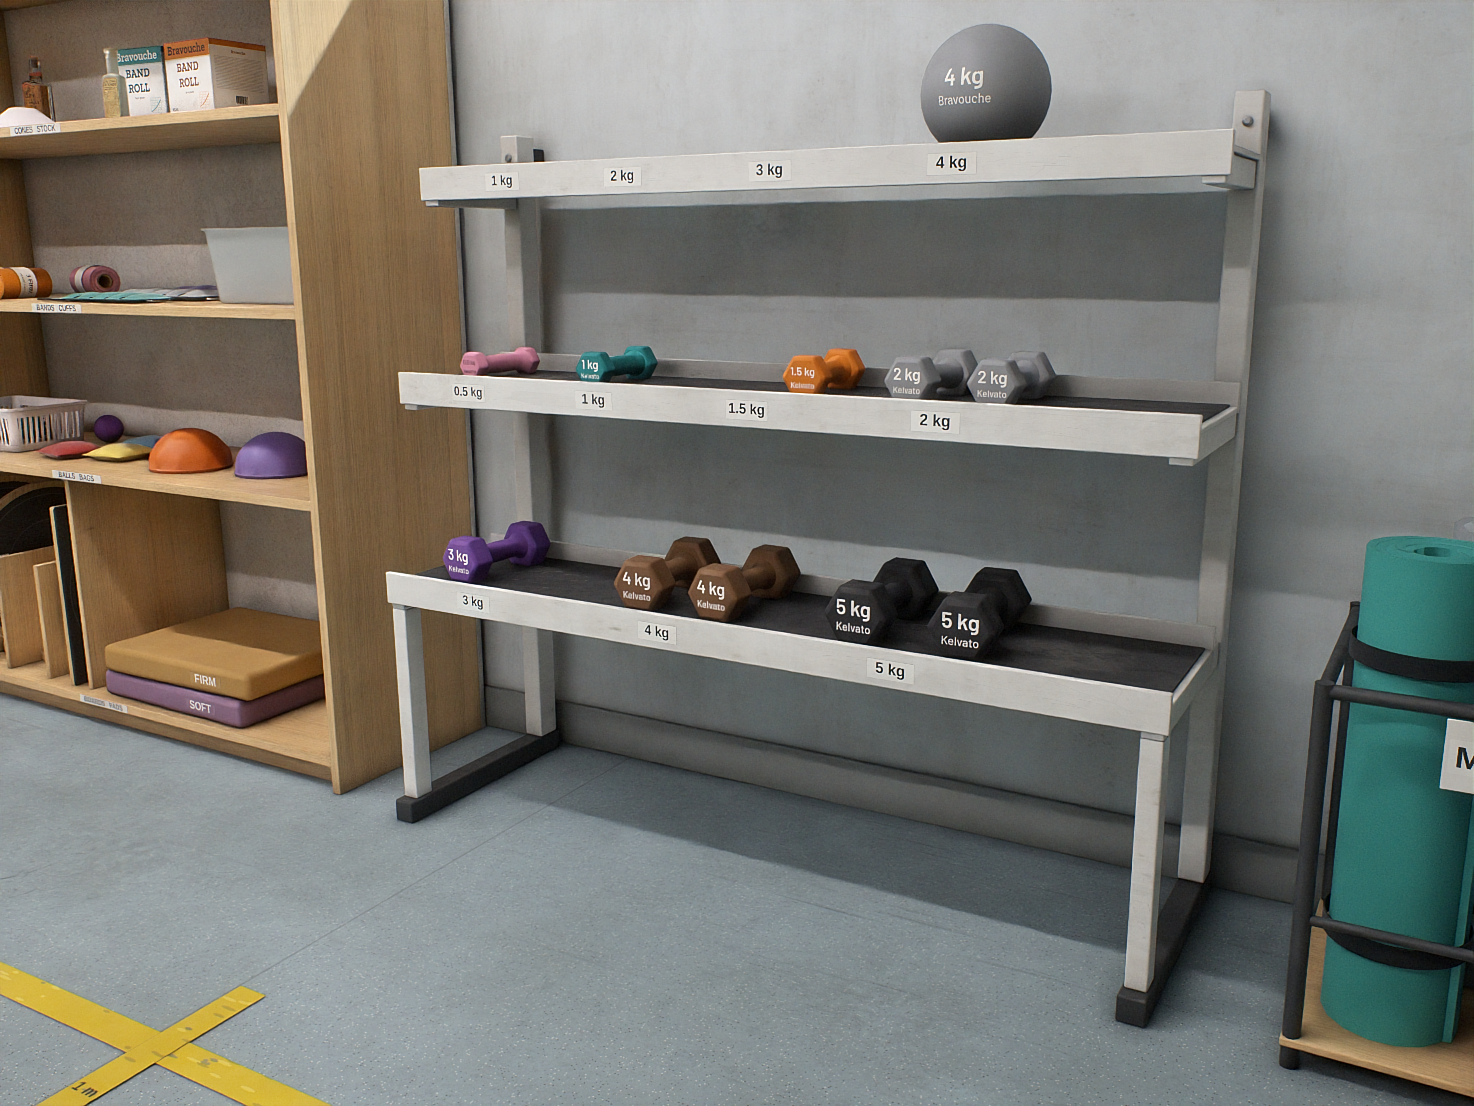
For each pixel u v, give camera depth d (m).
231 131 2.492
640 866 2.168
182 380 3.064
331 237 2.301
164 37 2.872
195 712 2.663
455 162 2.549
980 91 1.769
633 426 2.485
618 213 2.409
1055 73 1.973
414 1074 1.625
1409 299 1.797
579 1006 1.768
